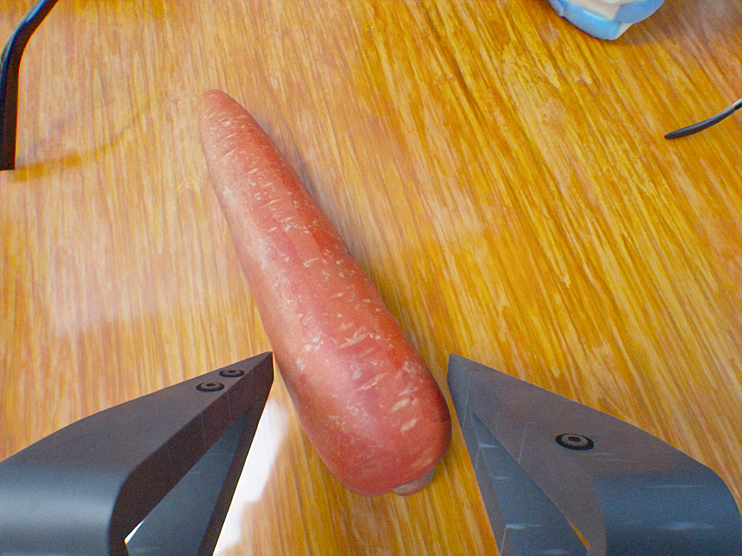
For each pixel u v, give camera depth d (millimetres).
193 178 195
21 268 185
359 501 150
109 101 211
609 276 171
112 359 170
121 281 181
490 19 215
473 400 120
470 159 191
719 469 148
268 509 151
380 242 180
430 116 199
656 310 166
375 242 180
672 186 182
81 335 174
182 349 170
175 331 173
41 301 180
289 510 150
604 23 192
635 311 166
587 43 208
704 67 200
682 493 68
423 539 145
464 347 165
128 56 220
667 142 188
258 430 159
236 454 115
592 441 81
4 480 67
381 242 180
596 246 175
